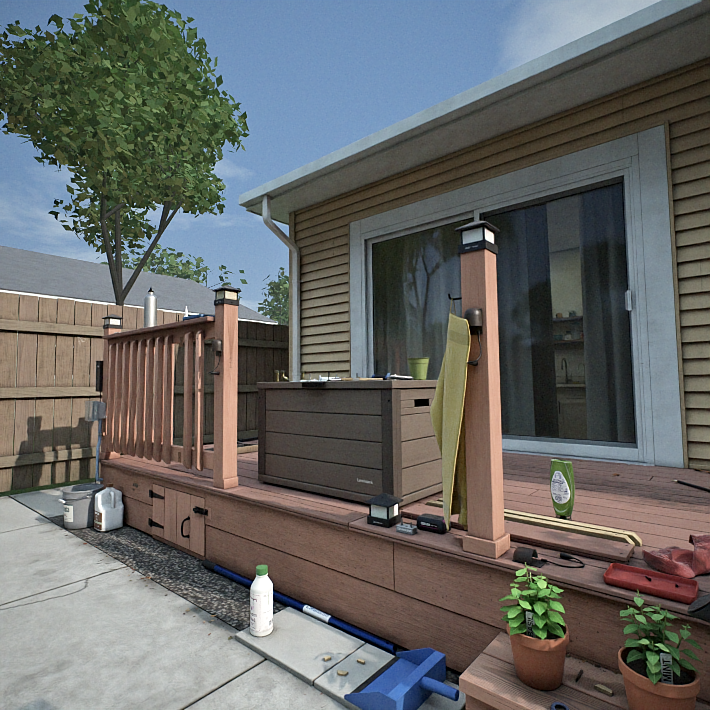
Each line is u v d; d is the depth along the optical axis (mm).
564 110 3326
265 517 2111
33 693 1402
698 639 1068
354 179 4418
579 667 1192
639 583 1201
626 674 985
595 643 1207
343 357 4647
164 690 1409
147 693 1396
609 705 1051
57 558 2496
